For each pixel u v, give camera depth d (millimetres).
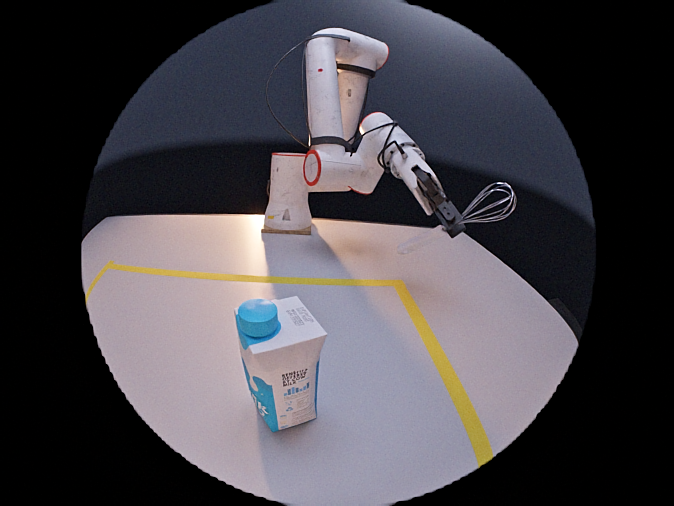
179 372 259
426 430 228
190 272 489
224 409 230
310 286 503
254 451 187
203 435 185
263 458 181
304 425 232
